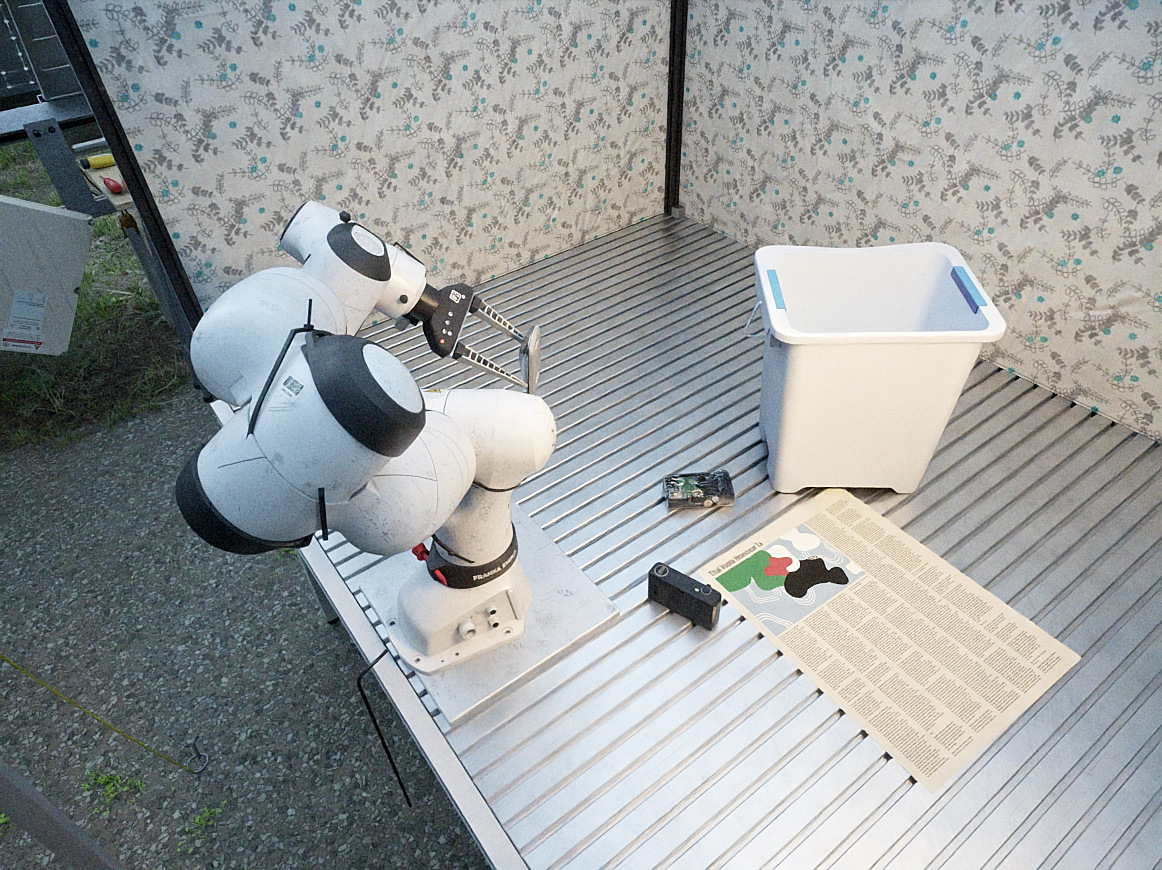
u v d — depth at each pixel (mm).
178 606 2267
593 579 1216
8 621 2257
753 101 1801
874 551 1233
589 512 1326
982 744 991
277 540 644
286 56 1409
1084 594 1155
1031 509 1286
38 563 2420
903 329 1358
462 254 1855
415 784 1836
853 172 1663
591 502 1354
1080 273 1376
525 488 1377
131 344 3201
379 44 1494
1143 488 1327
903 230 1625
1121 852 896
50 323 2769
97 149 3530
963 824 920
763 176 1872
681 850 922
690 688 1080
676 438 1460
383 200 1663
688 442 1450
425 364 1684
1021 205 1409
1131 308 1334
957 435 1430
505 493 970
